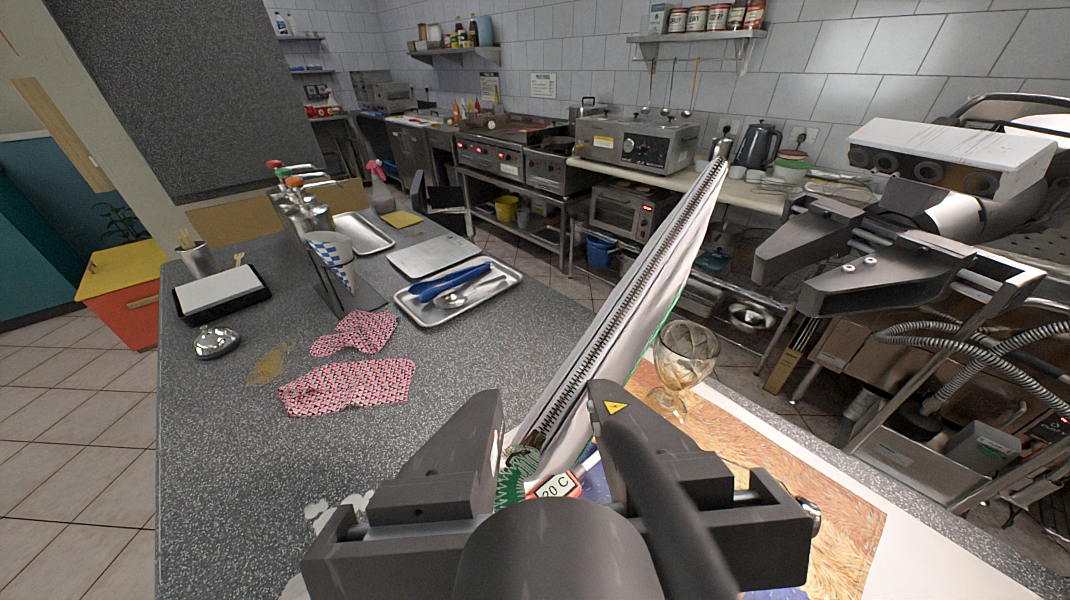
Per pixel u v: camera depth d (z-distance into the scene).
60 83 1.302
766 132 1.638
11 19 1.176
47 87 1.286
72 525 1.231
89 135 1.403
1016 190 0.177
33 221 2.191
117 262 2.014
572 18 2.349
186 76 1.526
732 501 0.104
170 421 0.594
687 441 0.129
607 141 1.825
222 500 0.484
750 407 0.597
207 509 0.474
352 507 0.115
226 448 0.551
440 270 1.010
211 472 0.518
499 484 0.161
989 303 0.190
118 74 1.396
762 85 1.740
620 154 1.800
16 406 1.680
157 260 2.023
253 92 1.694
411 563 0.096
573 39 2.410
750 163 1.718
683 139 1.602
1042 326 0.854
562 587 0.067
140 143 1.497
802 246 0.246
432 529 0.103
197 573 0.413
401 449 0.545
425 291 0.850
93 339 2.100
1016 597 0.364
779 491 0.101
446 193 2.463
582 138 1.937
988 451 0.992
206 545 0.438
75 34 1.294
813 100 1.621
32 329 2.193
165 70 1.479
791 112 1.700
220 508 0.475
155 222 1.648
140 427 1.573
